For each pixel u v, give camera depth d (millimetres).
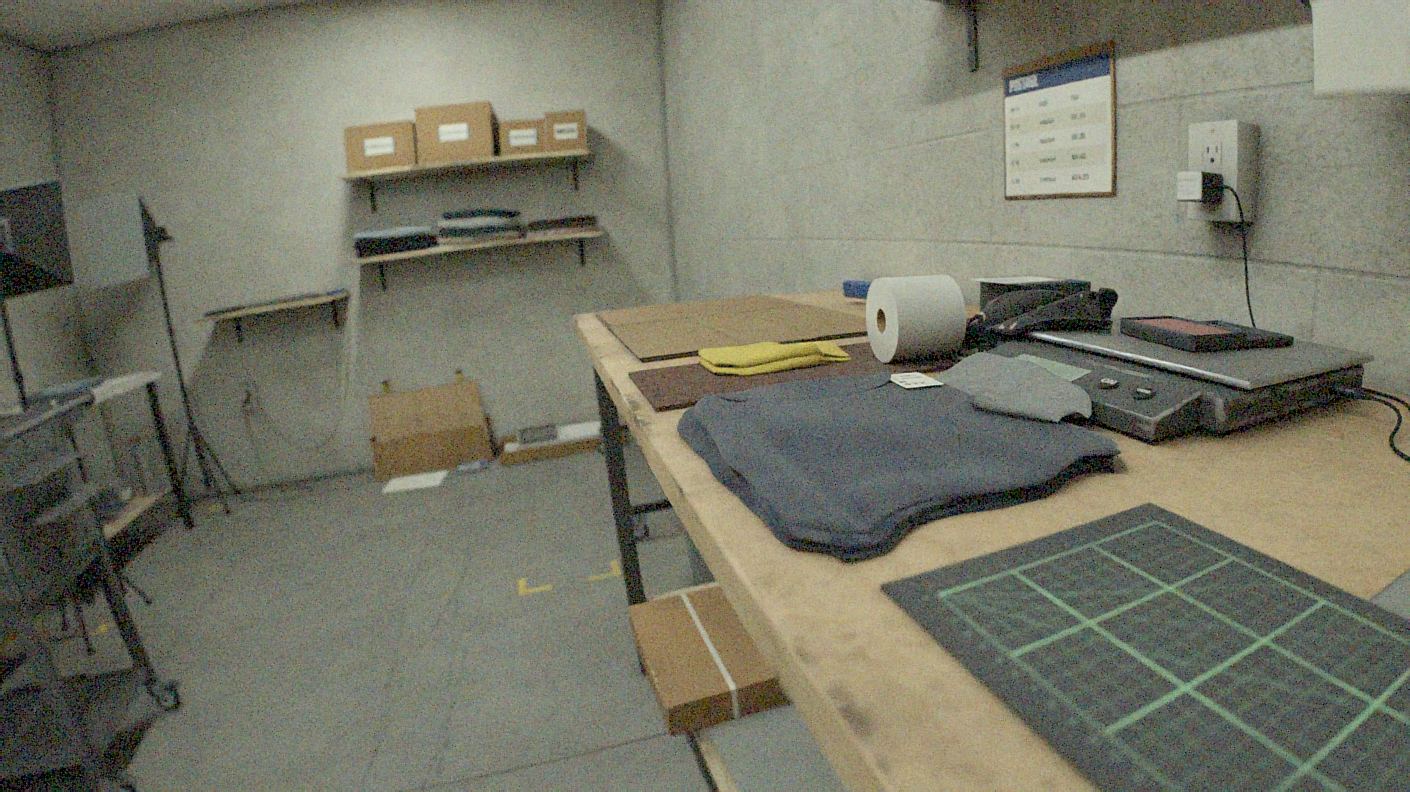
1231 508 347
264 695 1464
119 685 1224
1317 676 201
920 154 1319
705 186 2858
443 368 3298
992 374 608
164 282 2577
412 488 2966
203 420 2815
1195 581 273
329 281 2948
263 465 3004
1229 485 378
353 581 2091
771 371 712
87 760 952
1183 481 389
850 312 1198
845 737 213
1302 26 572
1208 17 676
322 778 1215
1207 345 550
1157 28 748
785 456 437
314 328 2970
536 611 1932
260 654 1639
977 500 373
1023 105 1011
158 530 2481
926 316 692
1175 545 306
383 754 1311
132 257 2135
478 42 2939
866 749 201
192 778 1143
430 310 3199
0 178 1778
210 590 1980
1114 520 338
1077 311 702
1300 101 601
